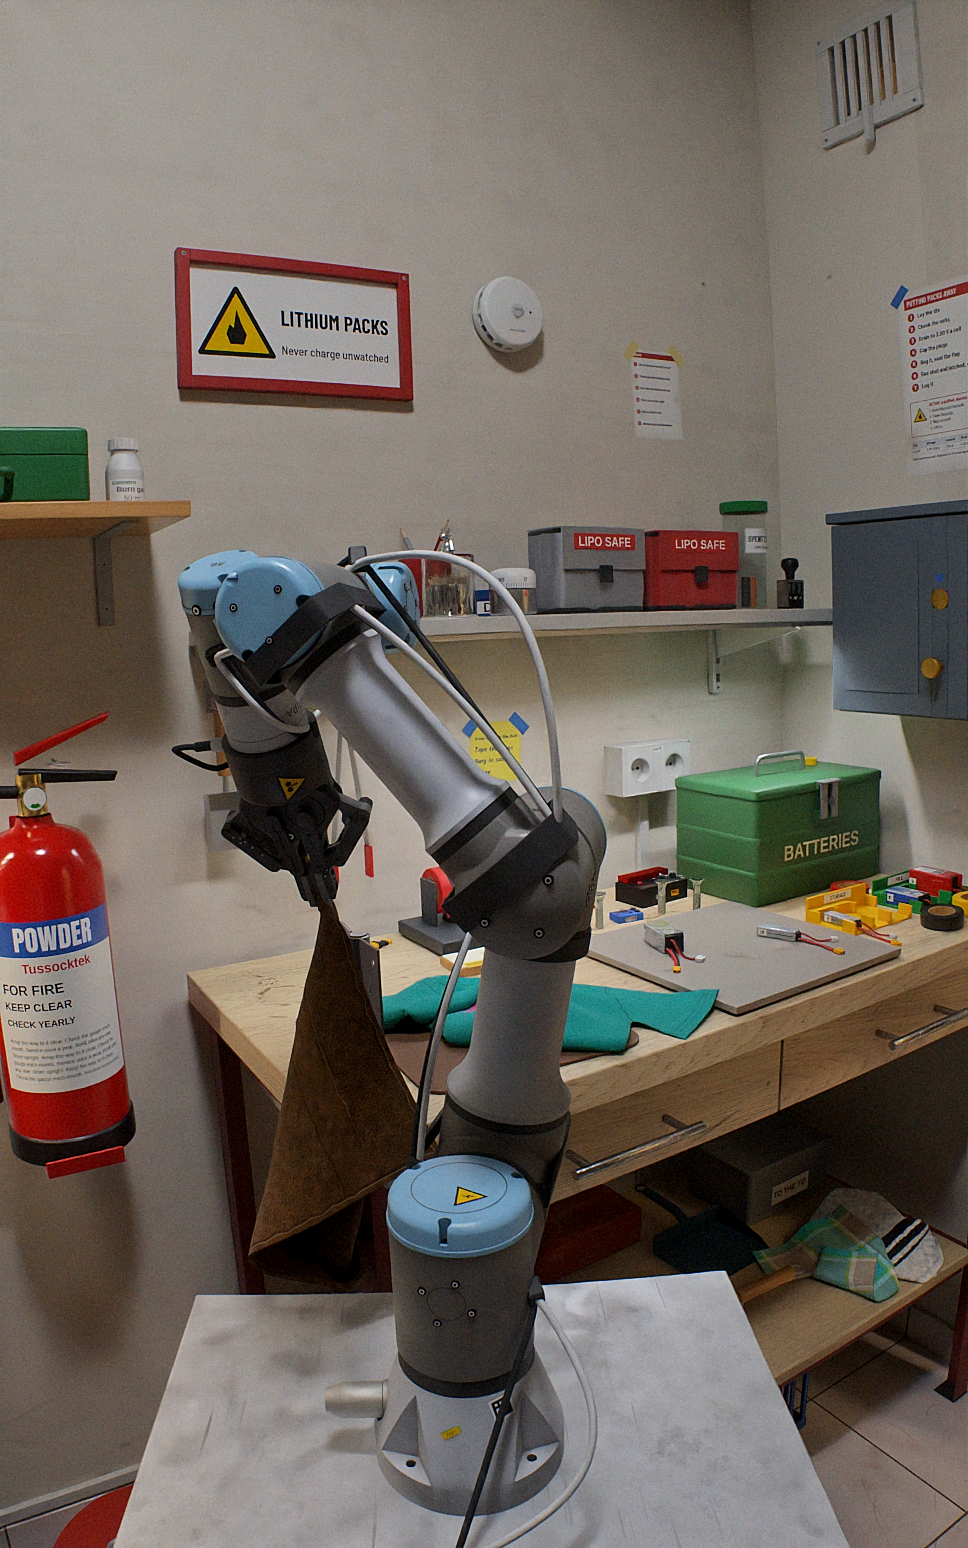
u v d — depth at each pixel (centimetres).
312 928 140.5
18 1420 124.7
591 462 156.2
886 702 143.7
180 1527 55.8
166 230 120.2
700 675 171.8
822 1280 140.9
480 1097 68.0
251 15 121.6
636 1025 107.3
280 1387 68.8
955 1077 156.1
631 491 160.6
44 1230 124.9
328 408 133.9
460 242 140.9
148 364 121.3
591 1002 109.4
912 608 137.7
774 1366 124.5
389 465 139.2
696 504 167.8
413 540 142.3
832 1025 117.8
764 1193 158.4
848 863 157.4
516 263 145.9
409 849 146.9
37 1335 125.3
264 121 124.5
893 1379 155.4
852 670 148.3
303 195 128.5
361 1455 62.0
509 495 149.4
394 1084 83.2
